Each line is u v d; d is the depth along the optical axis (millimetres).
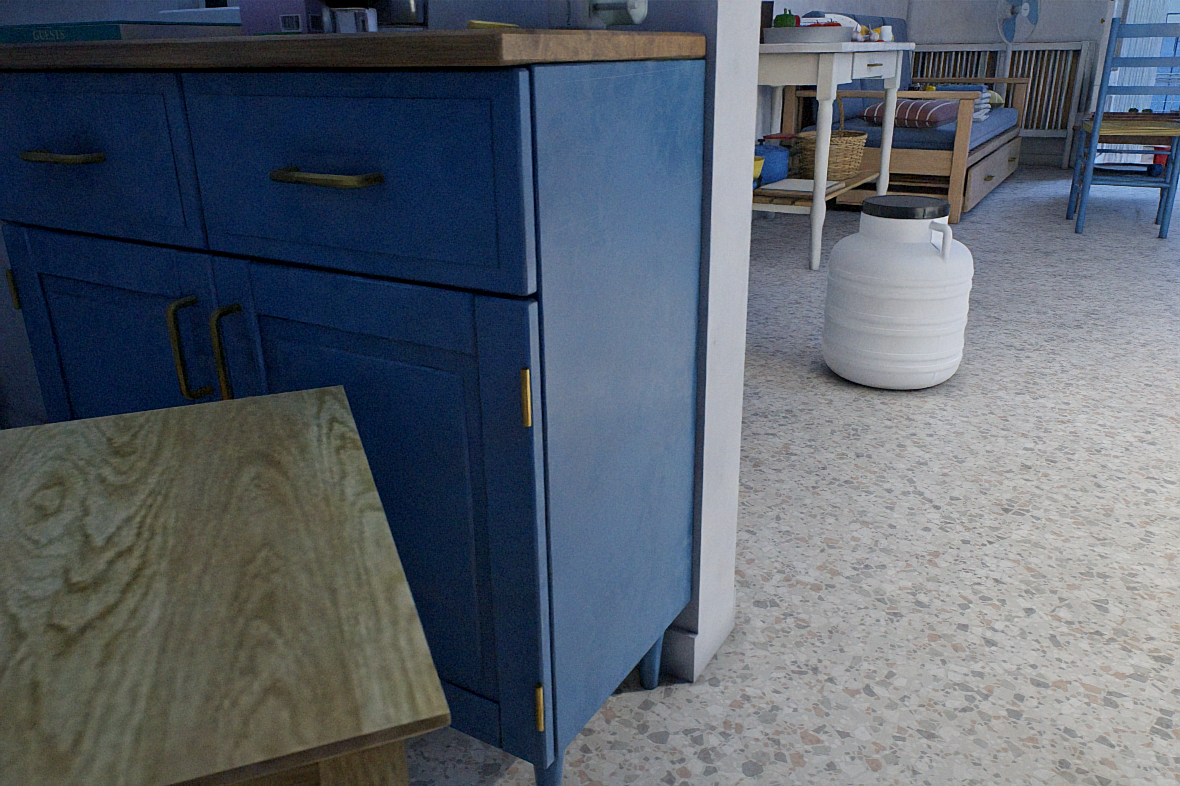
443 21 1076
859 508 1621
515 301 722
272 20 894
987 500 1643
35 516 591
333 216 792
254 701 418
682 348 993
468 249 725
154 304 984
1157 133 3723
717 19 908
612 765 1046
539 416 759
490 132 680
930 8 6253
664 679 1188
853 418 2014
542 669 839
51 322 1108
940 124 4241
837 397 2137
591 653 921
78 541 559
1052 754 1053
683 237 947
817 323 2713
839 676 1189
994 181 4869
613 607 949
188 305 926
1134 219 4240
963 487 1692
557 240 736
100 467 660
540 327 739
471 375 776
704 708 1135
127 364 1044
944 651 1235
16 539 563
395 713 409
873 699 1146
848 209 4614
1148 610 1317
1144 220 4212
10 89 989
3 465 666
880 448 1862
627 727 1105
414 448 837
